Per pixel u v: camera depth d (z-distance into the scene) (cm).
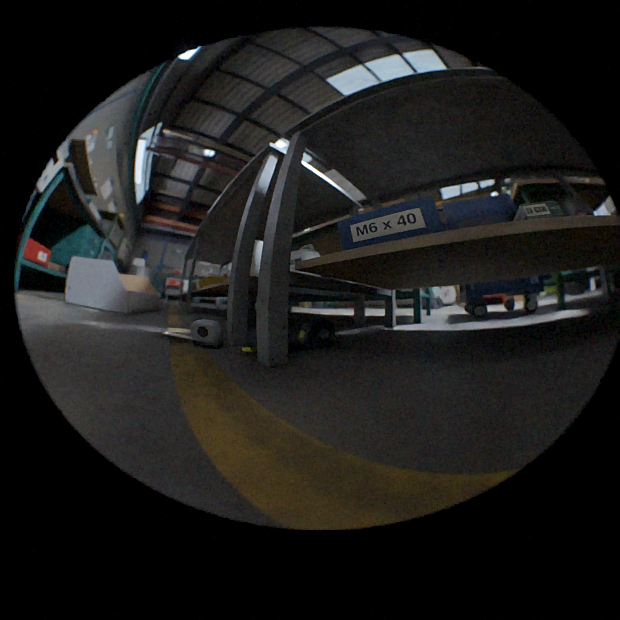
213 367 19.6
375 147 46.2
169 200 374.9
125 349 14.4
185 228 477.2
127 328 26.0
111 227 111.6
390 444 5.7
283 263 28.9
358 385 17.3
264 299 26.5
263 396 13.7
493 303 156.5
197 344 28.8
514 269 23.2
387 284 50.1
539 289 38.5
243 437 6.3
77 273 24.6
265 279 27.3
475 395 8.8
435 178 58.6
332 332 40.6
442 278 37.6
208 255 192.8
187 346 27.1
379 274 33.4
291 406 12.2
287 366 24.4
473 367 15.6
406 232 19.3
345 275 34.9
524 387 5.4
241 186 67.3
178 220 458.2
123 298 44.2
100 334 14.2
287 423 9.2
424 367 20.4
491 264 21.1
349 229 24.6
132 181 140.5
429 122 26.4
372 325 79.5
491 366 13.7
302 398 14.1
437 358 23.3
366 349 35.4
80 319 14.0
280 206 29.7
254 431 7.3
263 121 223.6
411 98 17.4
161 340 26.2
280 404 12.4
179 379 12.9
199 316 87.6
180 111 100.1
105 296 37.1
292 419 9.9
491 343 23.2
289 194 31.8
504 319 45.6
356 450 5.5
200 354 24.1
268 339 24.4
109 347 11.9
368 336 51.4
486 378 11.2
